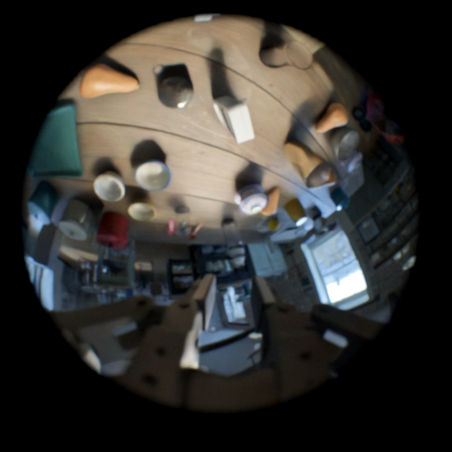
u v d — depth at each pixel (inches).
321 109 8.78
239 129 6.18
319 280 103.09
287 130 11.21
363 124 30.56
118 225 14.85
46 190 6.40
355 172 19.12
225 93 7.71
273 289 2.78
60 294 58.72
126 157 10.06
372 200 49.59
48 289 40.91
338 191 22.15
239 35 3.20
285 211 25.60
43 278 41.31
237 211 21.79
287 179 17.88
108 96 4.93
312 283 101.07
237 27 2.47
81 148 7.02
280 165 15.28
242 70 6.07
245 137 6.65
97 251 84.58
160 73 5.14
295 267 125.25
